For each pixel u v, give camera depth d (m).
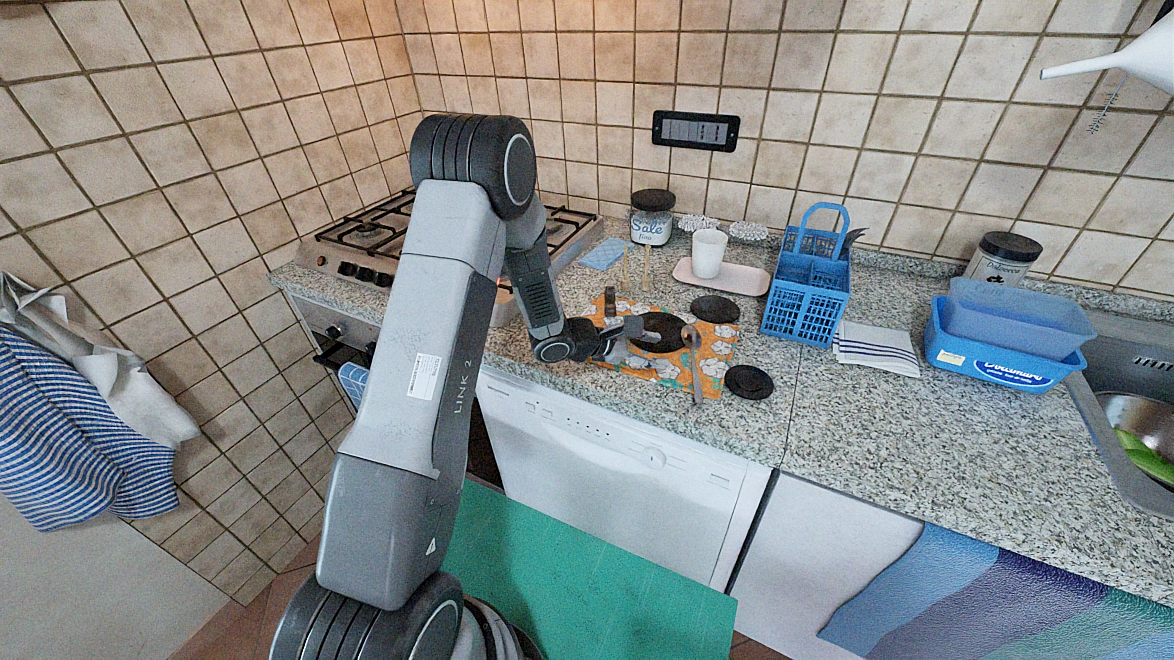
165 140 0.832
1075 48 0.677
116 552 0.925
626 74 1.018
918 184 0.877
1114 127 0.705
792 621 0.883
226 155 0.928
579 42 1.025
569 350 0.577
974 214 0.864
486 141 0.305
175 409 0.874
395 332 0.300
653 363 0.664
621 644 0.571
